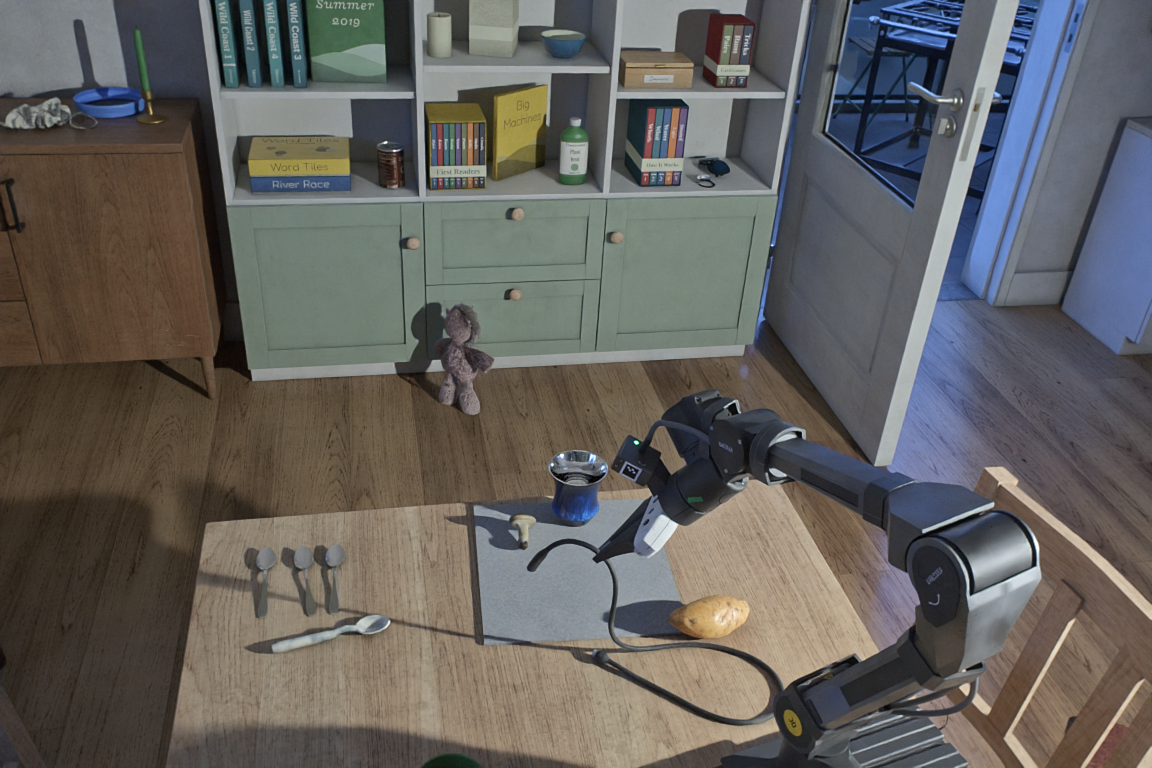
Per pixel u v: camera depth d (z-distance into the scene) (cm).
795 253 340.4
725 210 308.2
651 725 118.8
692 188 307.0
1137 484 296.4
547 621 131.4
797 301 339.7
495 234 298.4
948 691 89.5
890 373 281.6
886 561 261.1
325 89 271.5
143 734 203.4
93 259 271.2
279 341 303.3
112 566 243.1
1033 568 78.6
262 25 283.7
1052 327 378.4
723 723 119.7
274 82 270.1
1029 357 357.7
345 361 310.4
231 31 260.6
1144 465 304.9
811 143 322.1
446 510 149.8
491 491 276.0
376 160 310.5
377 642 127.2
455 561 140.6
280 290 294.6
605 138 292.4
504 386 321.4
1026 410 327.6
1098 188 372.1
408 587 135.8
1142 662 124.6
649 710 120.7
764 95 294.5
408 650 126.4
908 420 318.4
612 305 318.3
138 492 266.9
